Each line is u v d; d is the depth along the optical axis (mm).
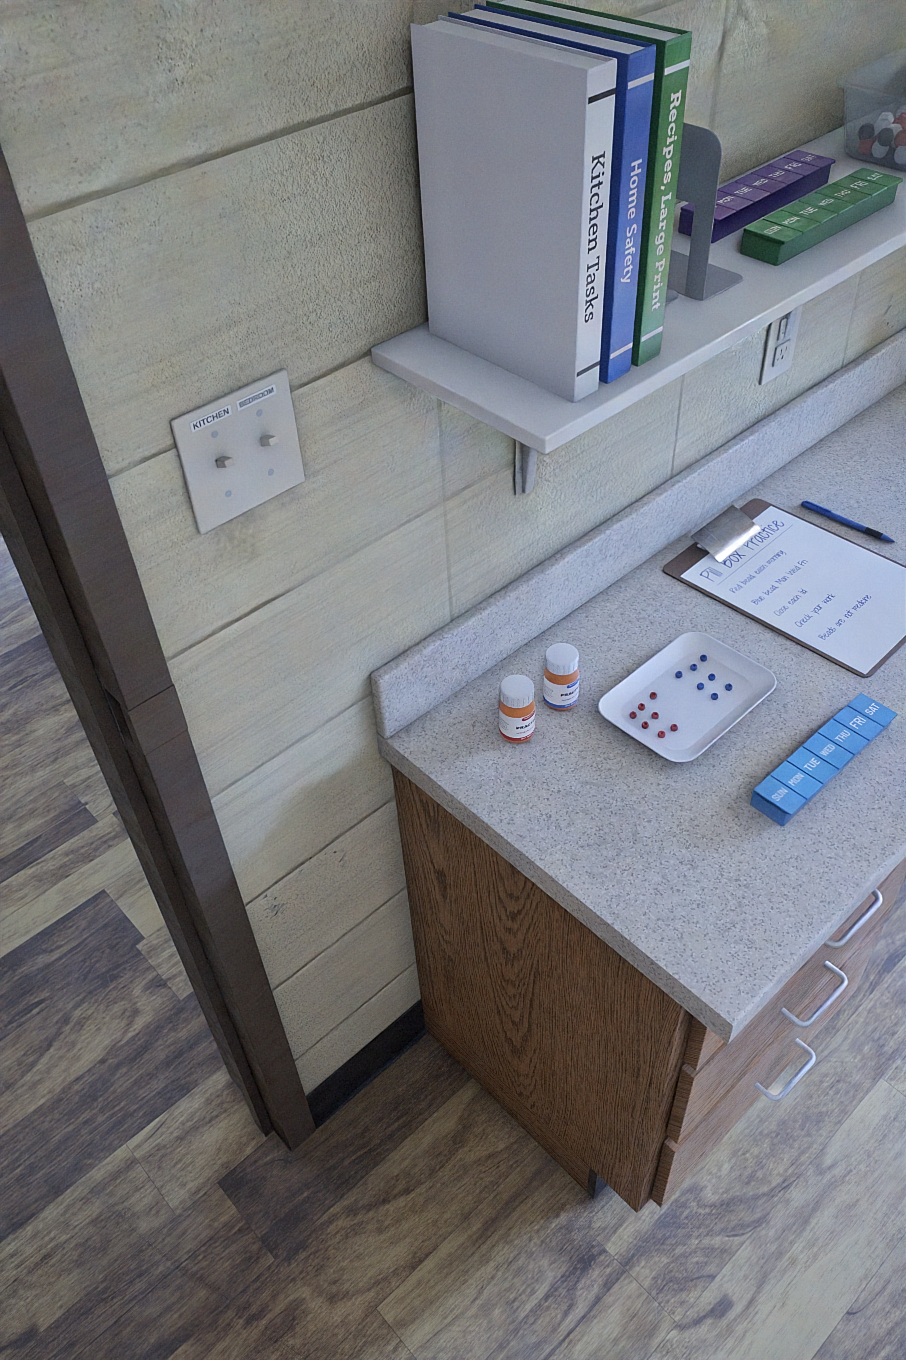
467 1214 1629
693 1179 1650
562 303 849
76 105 704
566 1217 1620
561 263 828
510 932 1344
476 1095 1757
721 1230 1598
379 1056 1767
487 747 1274
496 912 1344
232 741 1128
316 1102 1693
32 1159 1716
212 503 943
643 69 756
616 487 1390
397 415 1051
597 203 793
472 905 1392
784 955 1065
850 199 1100
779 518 1553
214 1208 1651
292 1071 1568
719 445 1520
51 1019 1886
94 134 721
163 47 723
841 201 1098
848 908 1111
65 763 2307
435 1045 1821
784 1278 1549
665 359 942
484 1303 1543
